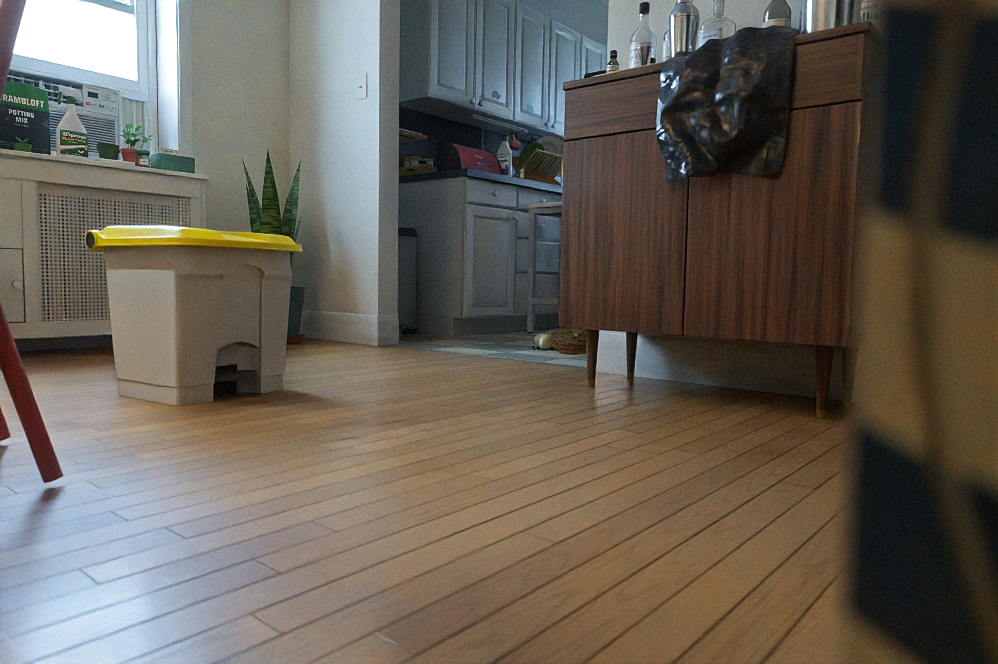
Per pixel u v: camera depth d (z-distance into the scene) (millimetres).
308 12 3444
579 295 2020
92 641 605
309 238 3527
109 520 900
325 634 624
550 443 1367
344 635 623
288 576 743
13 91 2563
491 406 1750
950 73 99
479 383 2128
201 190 3013
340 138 3326
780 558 816
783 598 712
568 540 860
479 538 861
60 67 2974
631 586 734
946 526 100
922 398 103
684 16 1886
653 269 1863
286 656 587
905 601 104
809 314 1611
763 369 2064
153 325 1697
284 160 3589
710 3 2126
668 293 1838
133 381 1768
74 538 837
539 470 1172
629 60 2152
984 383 96
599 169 1957
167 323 1667
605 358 2416
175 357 1664
